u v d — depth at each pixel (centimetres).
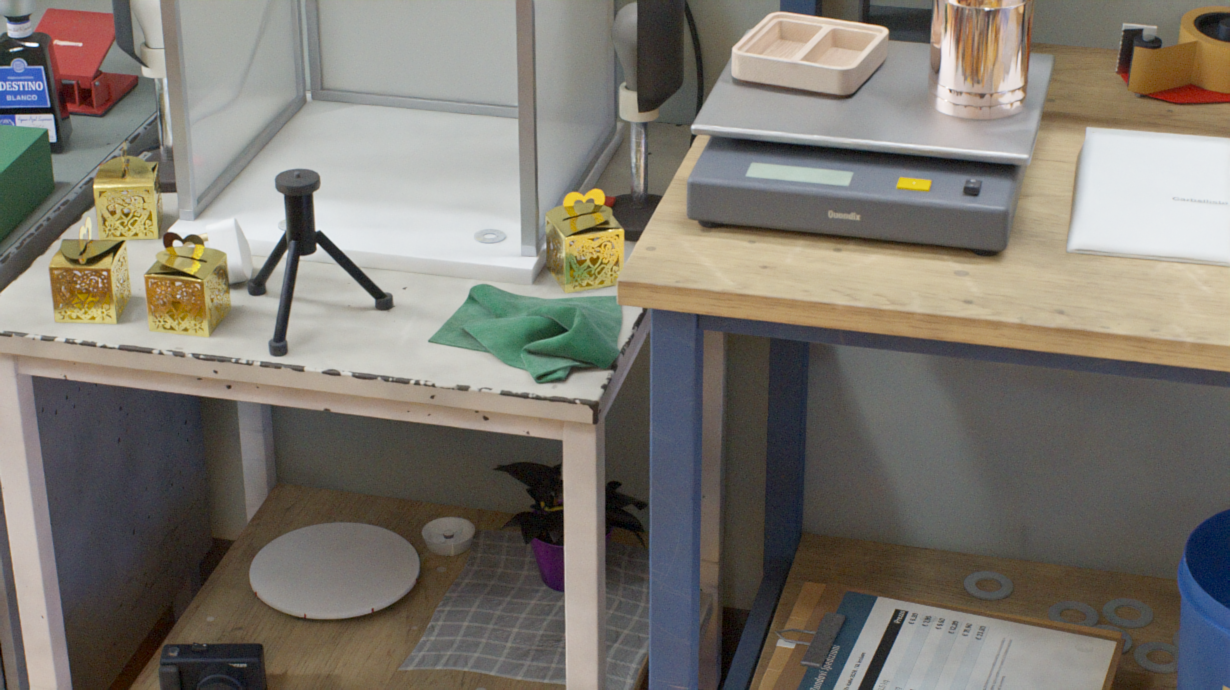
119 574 287.4
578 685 236.2
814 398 288.2
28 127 257.6
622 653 276.6
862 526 294.5
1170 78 241.8
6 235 249.9
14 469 241.1
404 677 272.8
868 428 288.2
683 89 274.3
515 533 299.1
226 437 311.5
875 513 293.3
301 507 304.8
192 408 303.8
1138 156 222.9
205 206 251.5
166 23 239.3
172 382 232.4
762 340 286.3
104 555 282.6
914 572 285.8
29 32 264.5
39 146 255.7
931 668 257.1
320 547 292.3
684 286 205.8
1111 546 287.5
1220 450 278.4
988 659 258.5
